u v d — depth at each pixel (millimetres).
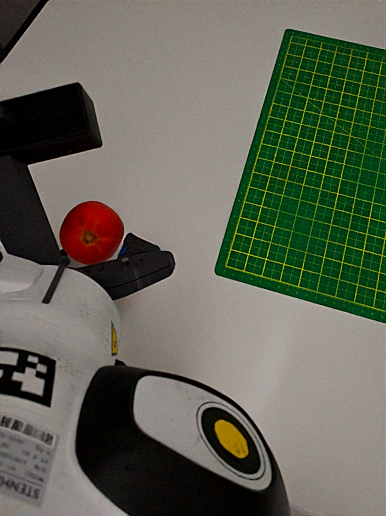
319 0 674
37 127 211
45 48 649
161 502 130
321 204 556
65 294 208
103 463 131
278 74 625
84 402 153
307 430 470
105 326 217
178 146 591
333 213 552
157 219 555
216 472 142
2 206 226
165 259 297
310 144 586
